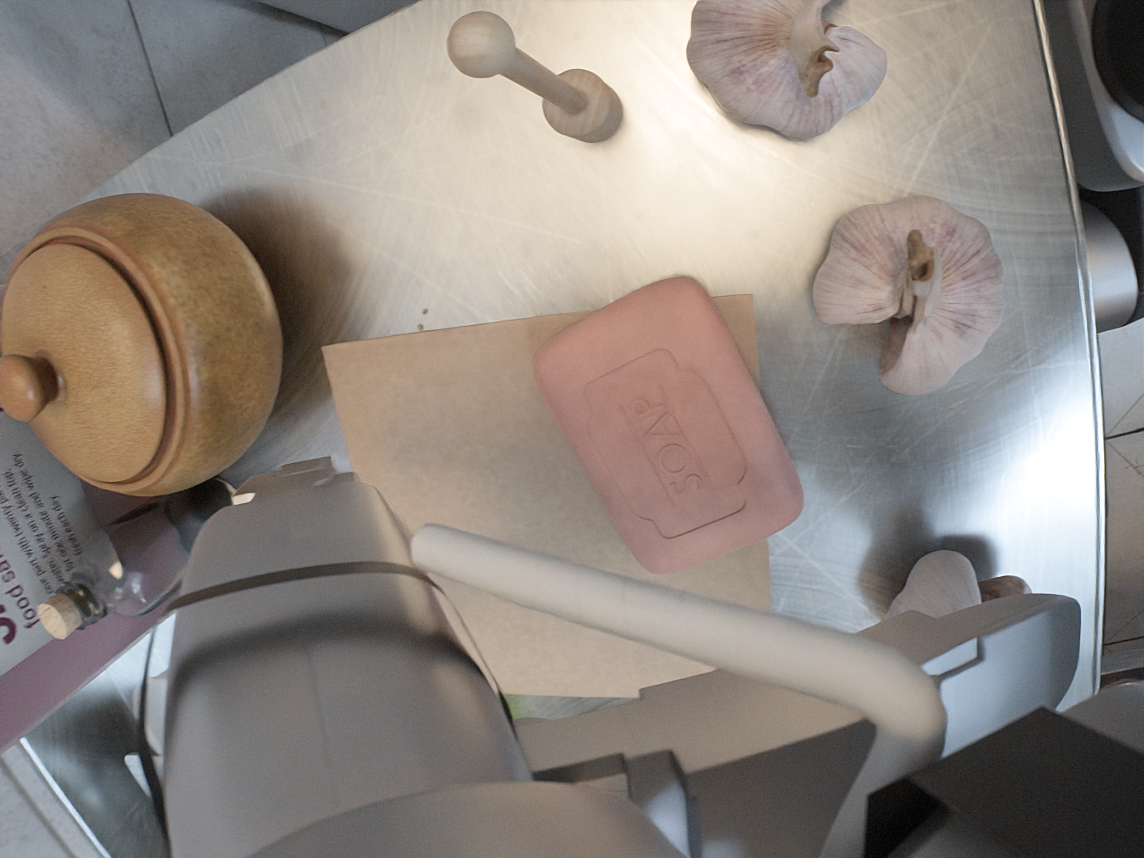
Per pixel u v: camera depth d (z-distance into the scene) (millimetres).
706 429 205
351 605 74
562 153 214
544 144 214
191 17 581
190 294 196
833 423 222
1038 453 207
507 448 253
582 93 181
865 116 187
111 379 190
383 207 234
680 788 75
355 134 227
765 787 70
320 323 256
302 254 248
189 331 196
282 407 273
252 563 80
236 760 56
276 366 234
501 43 107
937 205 166
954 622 91
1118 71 240
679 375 202
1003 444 209
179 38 562
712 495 211
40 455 243
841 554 237
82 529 256
